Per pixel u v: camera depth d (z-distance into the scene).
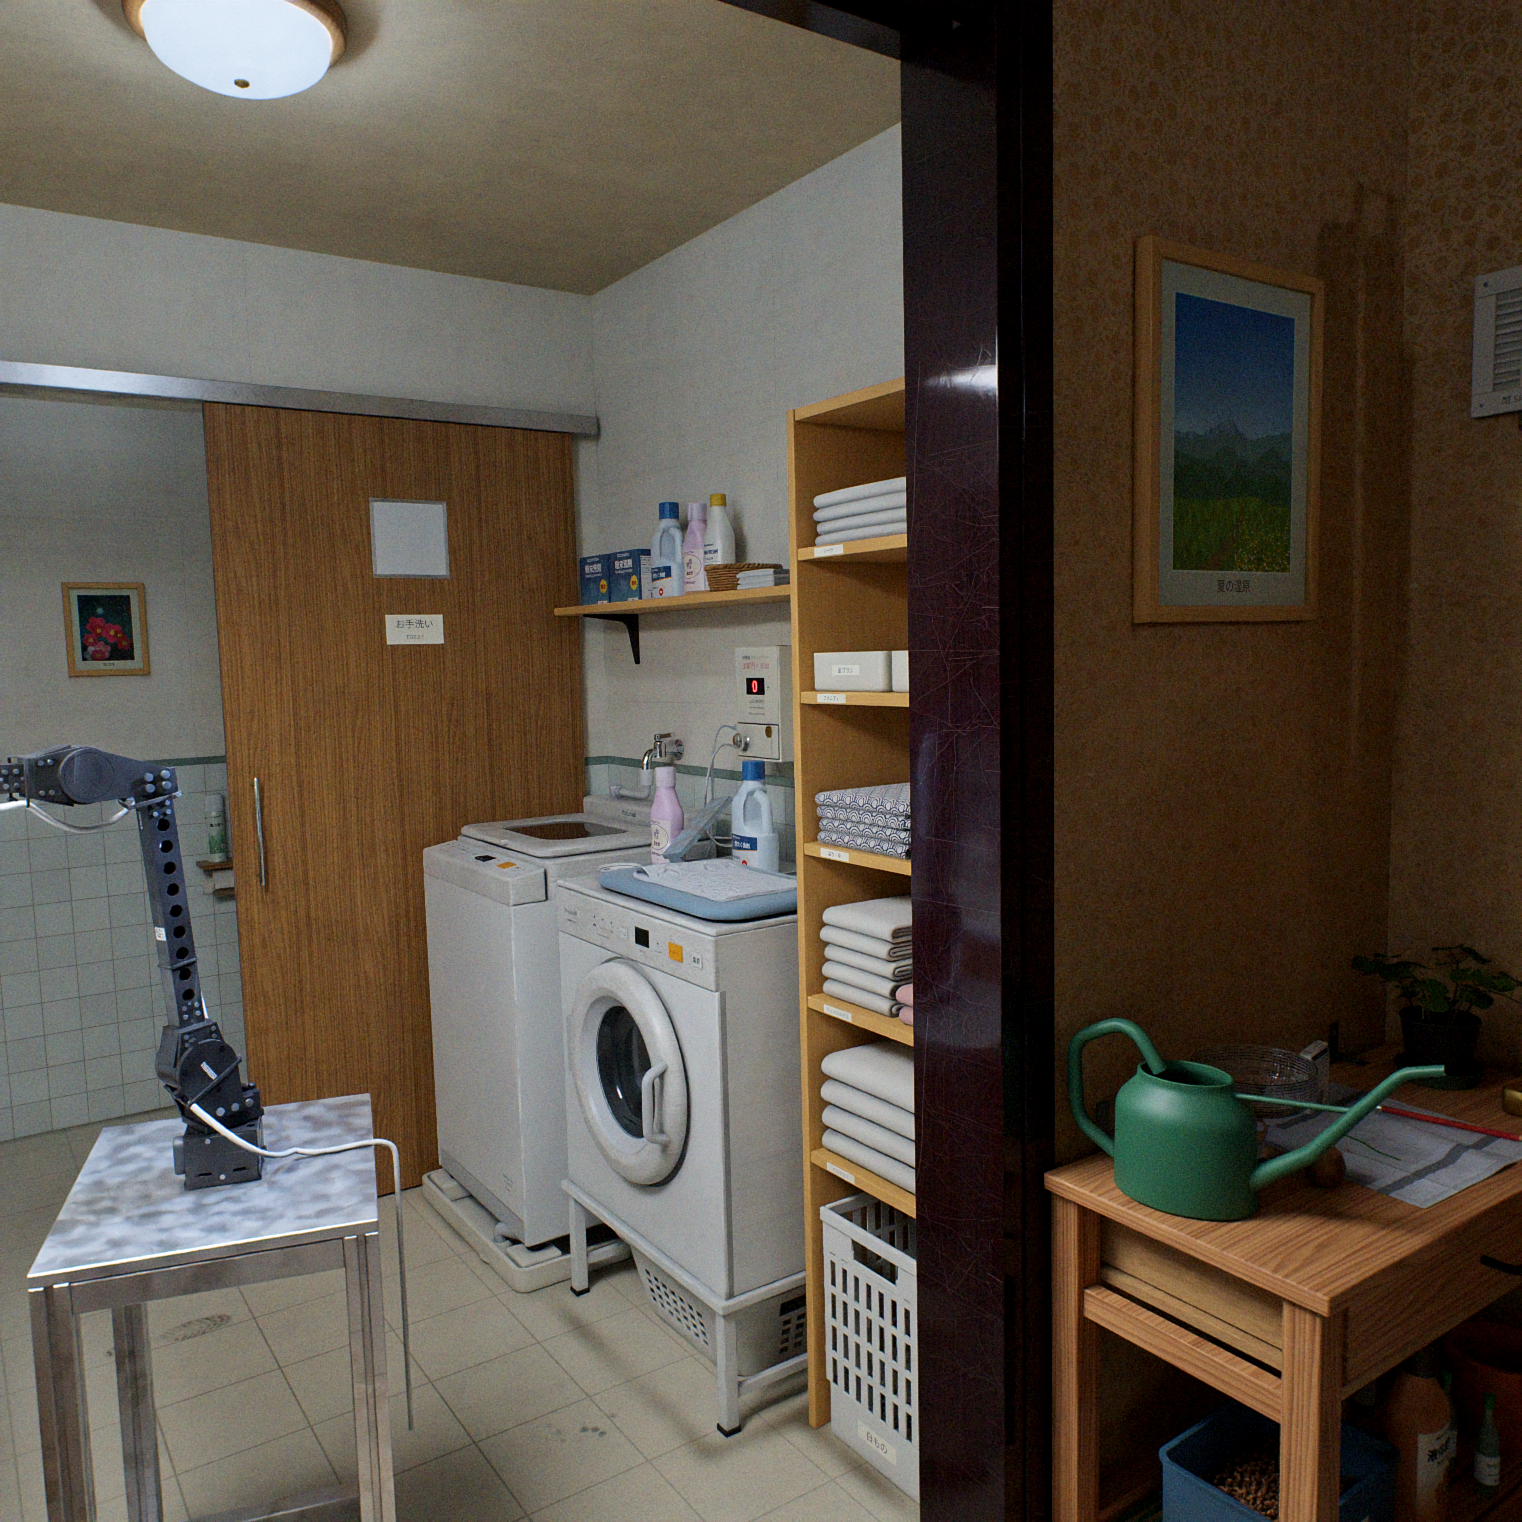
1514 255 1.471
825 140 2.402
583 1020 2.467
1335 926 1.588
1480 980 1.460
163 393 2.767
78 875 3.709
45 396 2.682
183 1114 1.565
